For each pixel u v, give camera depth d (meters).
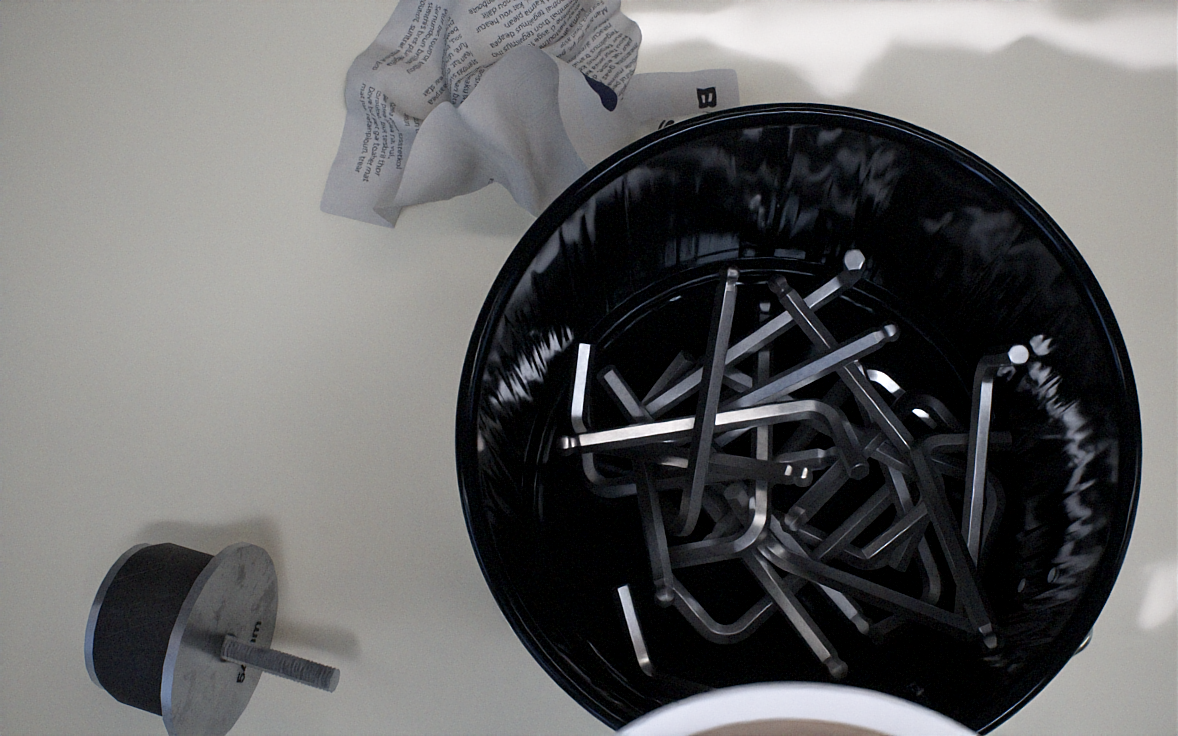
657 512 0.481
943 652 0.493
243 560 0.479
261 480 0.526
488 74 0.501
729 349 0.500
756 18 0.554
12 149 0.555
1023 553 0.473
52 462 0.530
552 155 0.527
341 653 0.512
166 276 0.542
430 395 0.530
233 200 0.547
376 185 0.545
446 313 0.535
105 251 0.545
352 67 0.547
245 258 0.543
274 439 0.528
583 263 0.447
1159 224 0.532
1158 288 0.528
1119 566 0.373
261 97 0.555
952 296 0.481
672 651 0.507
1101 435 0.398
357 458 0.526
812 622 0.481
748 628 0.492
